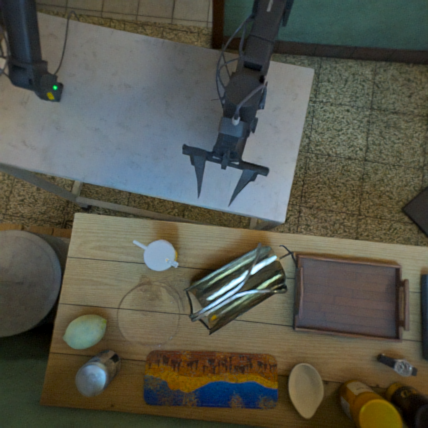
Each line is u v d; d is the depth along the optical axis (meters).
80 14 1.906
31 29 0.754
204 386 0.824
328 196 1.737
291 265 0.872
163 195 0.881
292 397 0.800
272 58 1.862
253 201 0.877
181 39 1.882
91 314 0.854
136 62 0.941
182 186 0.884
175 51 0.947
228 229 0.888
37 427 0.730
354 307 0.848
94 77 0.934
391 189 1.742
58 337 0.846
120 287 0.864
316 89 1.832
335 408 0.818
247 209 0.874
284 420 0.814
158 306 0.856
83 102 0.923
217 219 1.719
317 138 1.788
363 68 1.850
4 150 0.901
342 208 1.727
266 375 0.827
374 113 1.809
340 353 0.838
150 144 0.903
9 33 0.752
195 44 1.877
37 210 1.729
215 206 0.876
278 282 0.796
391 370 0.832
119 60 0.942
